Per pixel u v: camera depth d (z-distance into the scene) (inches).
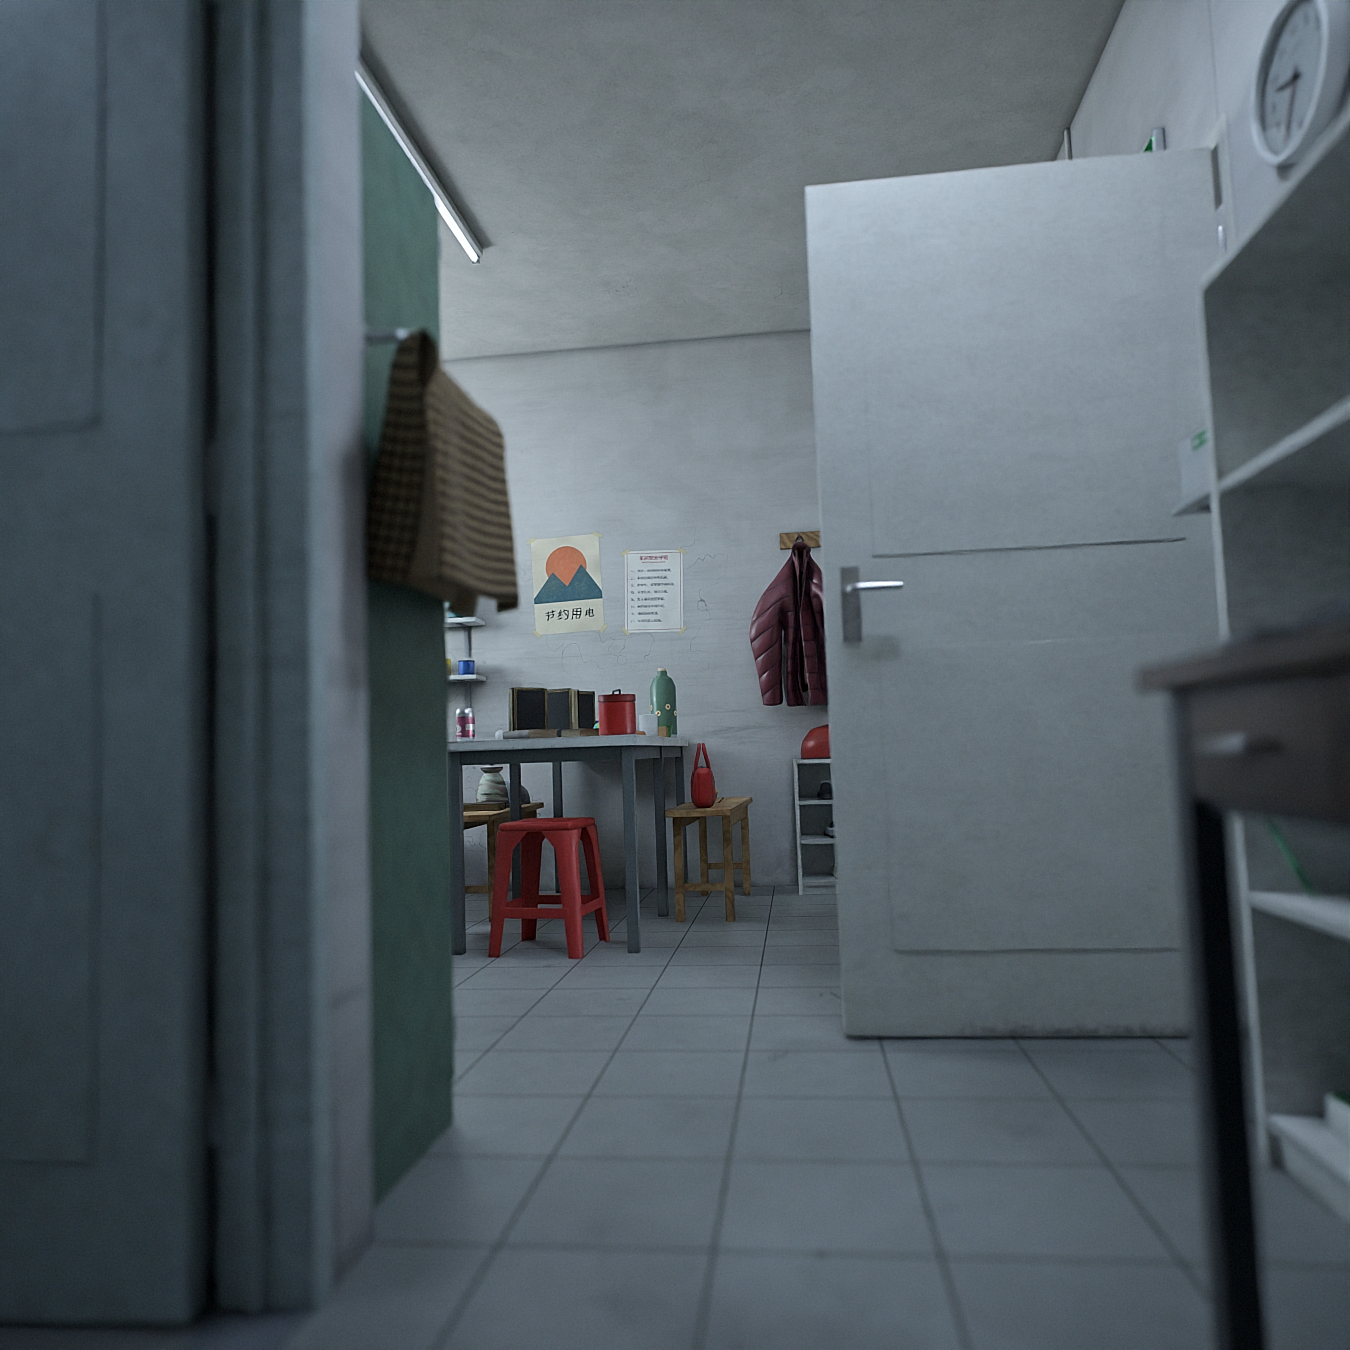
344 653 54.81
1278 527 63.23
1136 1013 87.46
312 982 49.40
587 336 199.53
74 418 50.75
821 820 192.42
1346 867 61.38
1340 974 61.01
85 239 51.40
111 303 51.15
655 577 200.34
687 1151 66.32
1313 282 63.99
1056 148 141.64
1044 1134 67.07
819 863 191.91
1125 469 90.63
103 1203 47.88
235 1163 49.23
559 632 202.01
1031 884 89.17
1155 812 88.29
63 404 50.86
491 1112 74.95
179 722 49.24
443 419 63.01
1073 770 89.40
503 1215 57.96
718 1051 88.20
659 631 199.48
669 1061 85.83
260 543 51.33
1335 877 61.42
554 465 204.61
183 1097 47.89
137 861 48.93
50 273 51.44
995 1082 77.65
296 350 51.82
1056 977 88.48
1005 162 144.63
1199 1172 60.41
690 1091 78.04
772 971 119.25
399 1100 63.80
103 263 51.34
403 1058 64.72
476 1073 84.40
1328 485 62.72
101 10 52.29
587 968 124.59
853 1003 90.48
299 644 50.69
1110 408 91.17
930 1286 48.77
